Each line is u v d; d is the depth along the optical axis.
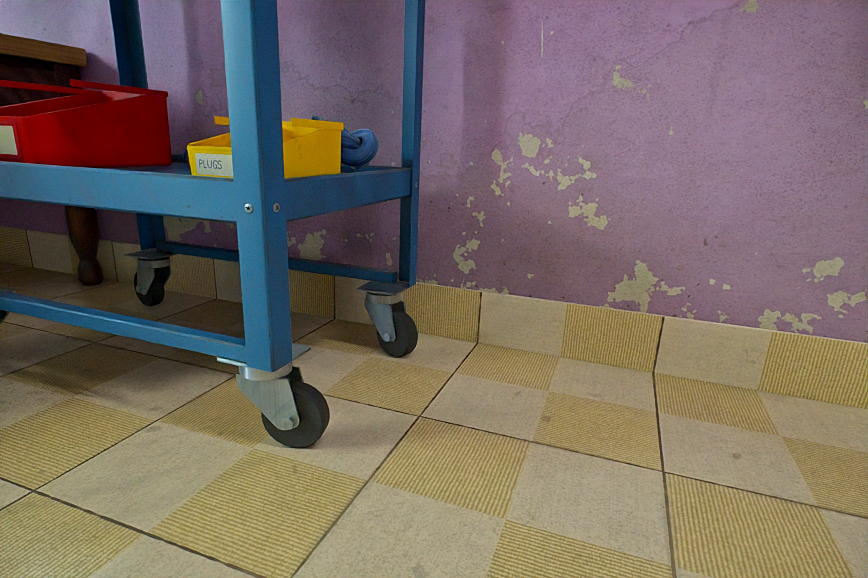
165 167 0.844
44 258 1.344
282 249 0.528
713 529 0.511
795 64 0.697
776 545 0.493
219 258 1.020
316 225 1.033
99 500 0.519
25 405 0.690
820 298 0.759
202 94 1.047
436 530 0.496
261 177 0.485
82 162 0.748
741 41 0.711
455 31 0.841
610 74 0.778
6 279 1.255
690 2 0.720
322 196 0.592
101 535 0.474
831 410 0.761
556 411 0.728
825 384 0.779
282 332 0.549
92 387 0.745
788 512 0.540
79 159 0.743
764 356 0.799
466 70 0.851
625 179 0.809
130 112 0.807
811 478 0.598
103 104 0.764
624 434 0.676
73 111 0.724
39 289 1.187
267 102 0.475
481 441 0.647
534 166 0.853
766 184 0.745
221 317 1.051
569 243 0.866
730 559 0.474
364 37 0.897
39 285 1.217
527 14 0.797
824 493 0.572
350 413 0.701
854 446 0.668
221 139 0.616
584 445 0.647
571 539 0.491
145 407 0.697
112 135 0.785
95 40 1.107
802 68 0.696
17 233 1.356
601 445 0.648
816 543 0.498
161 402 0.711
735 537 0.502
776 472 0.607
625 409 0.741
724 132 0.746
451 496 0.544
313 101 0.964
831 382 0.775
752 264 0.778
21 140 0.678
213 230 1.130
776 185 0.741
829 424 0.721
